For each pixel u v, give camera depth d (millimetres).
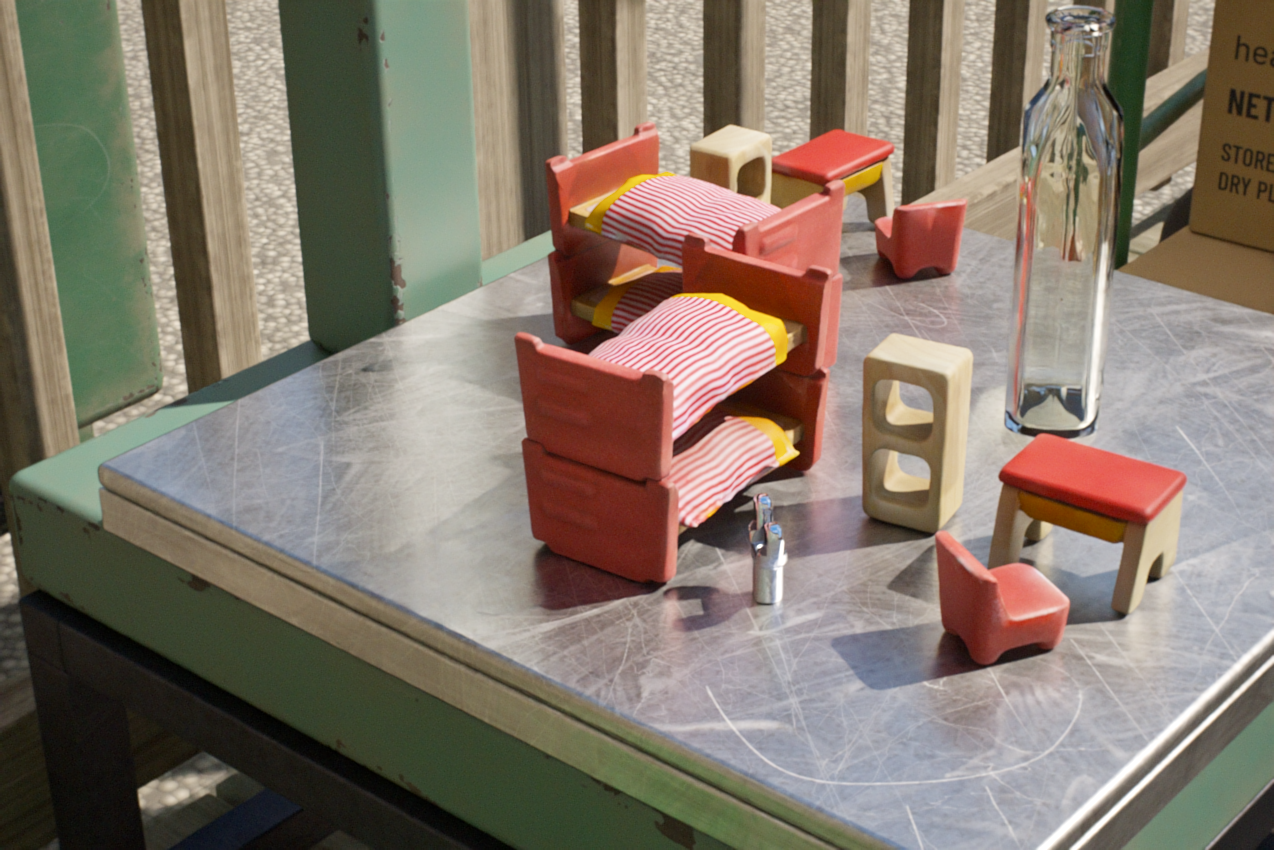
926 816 747
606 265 1073
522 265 1266
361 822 947
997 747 781
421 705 900
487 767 886
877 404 900
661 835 829
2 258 1150
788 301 925
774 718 798
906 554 897
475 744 885
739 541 908
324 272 1140
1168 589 871
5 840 1216
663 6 3892
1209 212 1490
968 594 813
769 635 846
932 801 755
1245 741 885
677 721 798
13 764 1205
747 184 1127
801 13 3845
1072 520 854
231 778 1443
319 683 943
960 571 815
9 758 1202
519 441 987
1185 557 892
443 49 1090
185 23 1197
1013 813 748
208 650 992
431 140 1102
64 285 2180
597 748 815
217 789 1433
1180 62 2128
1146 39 1407
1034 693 810
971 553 897
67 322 2196
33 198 1154
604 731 810
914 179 1859
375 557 901
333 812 958
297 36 1086
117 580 1022
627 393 843
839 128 1721
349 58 1066
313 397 1028
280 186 3166
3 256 1150
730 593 873
